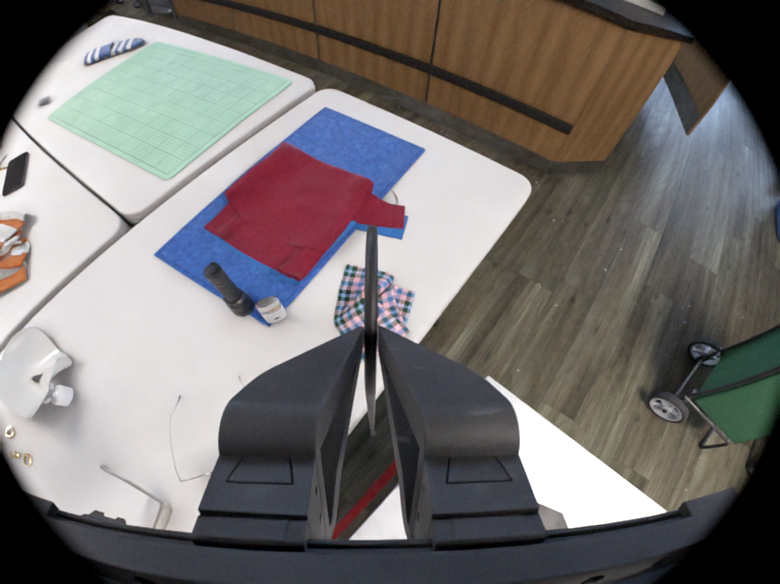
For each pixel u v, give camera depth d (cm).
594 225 179.1
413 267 66.7
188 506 47.8
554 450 62.4
